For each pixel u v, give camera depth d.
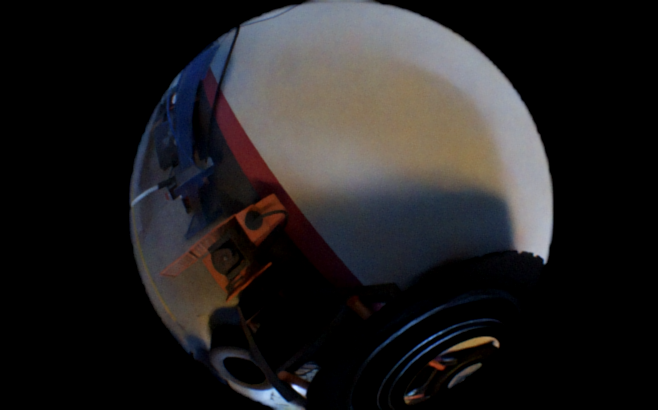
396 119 0.327
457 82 0.194
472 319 0.265
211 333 0.907
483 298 0.215
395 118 0.327
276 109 0.491
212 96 0.710
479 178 0.277
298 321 0.916
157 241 0.866
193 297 0.989
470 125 0.234
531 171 0.154
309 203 0.639
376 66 0.271
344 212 0.562
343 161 0.465
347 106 0.370
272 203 0.569
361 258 0.635
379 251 0.564
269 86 0.449
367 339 0.327
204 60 0.151
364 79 0.306
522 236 0.226
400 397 0.203
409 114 0.305
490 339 0.396
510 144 0.181
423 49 0.182
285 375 0.223
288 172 0.618
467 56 0.119
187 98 0.255
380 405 0.145
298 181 0.612
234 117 0.656
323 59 0.313
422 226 0.426
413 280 0.543
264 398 0.540
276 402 0.569
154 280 0.614
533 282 0.074
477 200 0.301
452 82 0.202
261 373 0.727
